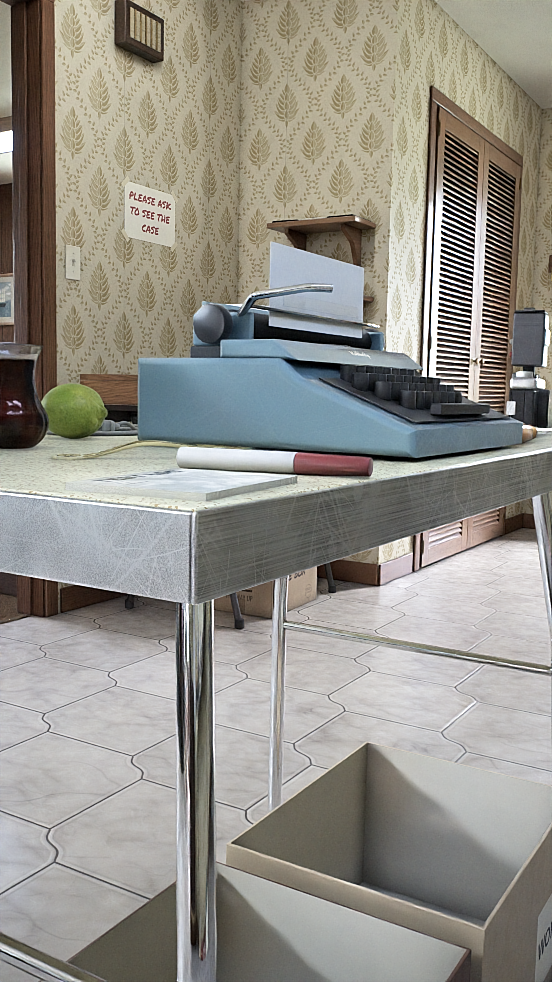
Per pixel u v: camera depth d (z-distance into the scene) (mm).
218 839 1625
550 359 5341
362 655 2776
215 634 2978
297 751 2028
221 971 1091
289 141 3821
